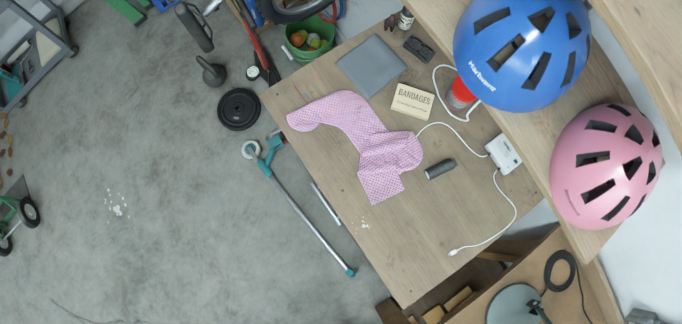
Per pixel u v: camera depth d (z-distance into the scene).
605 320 0.937
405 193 1.015
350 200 1.012
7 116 2.005
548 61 0.439
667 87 0.227
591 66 0.549
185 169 1.938
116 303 1.815
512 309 0.934
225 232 1.885
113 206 1.905
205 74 1.909
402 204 1.010
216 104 1.996
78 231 1.879
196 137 1.966
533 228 1.241
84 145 1.963
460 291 1.627
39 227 1.879
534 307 0.887
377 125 1.043
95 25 2.100
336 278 1.848
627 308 0.839
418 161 1.026
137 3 2.118
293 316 1.816
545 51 0.430
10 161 1.950
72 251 1.859
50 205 1.903
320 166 1.027
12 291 1.802
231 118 1.938
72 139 1.970
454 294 1.638
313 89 1.063
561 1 0.415
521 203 1.008
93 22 2.105
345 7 1.634
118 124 1.982
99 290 1.825
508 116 0.532
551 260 0.975
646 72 0.236
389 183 1.015
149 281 1.839
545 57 0.448
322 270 1.854
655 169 0.400
